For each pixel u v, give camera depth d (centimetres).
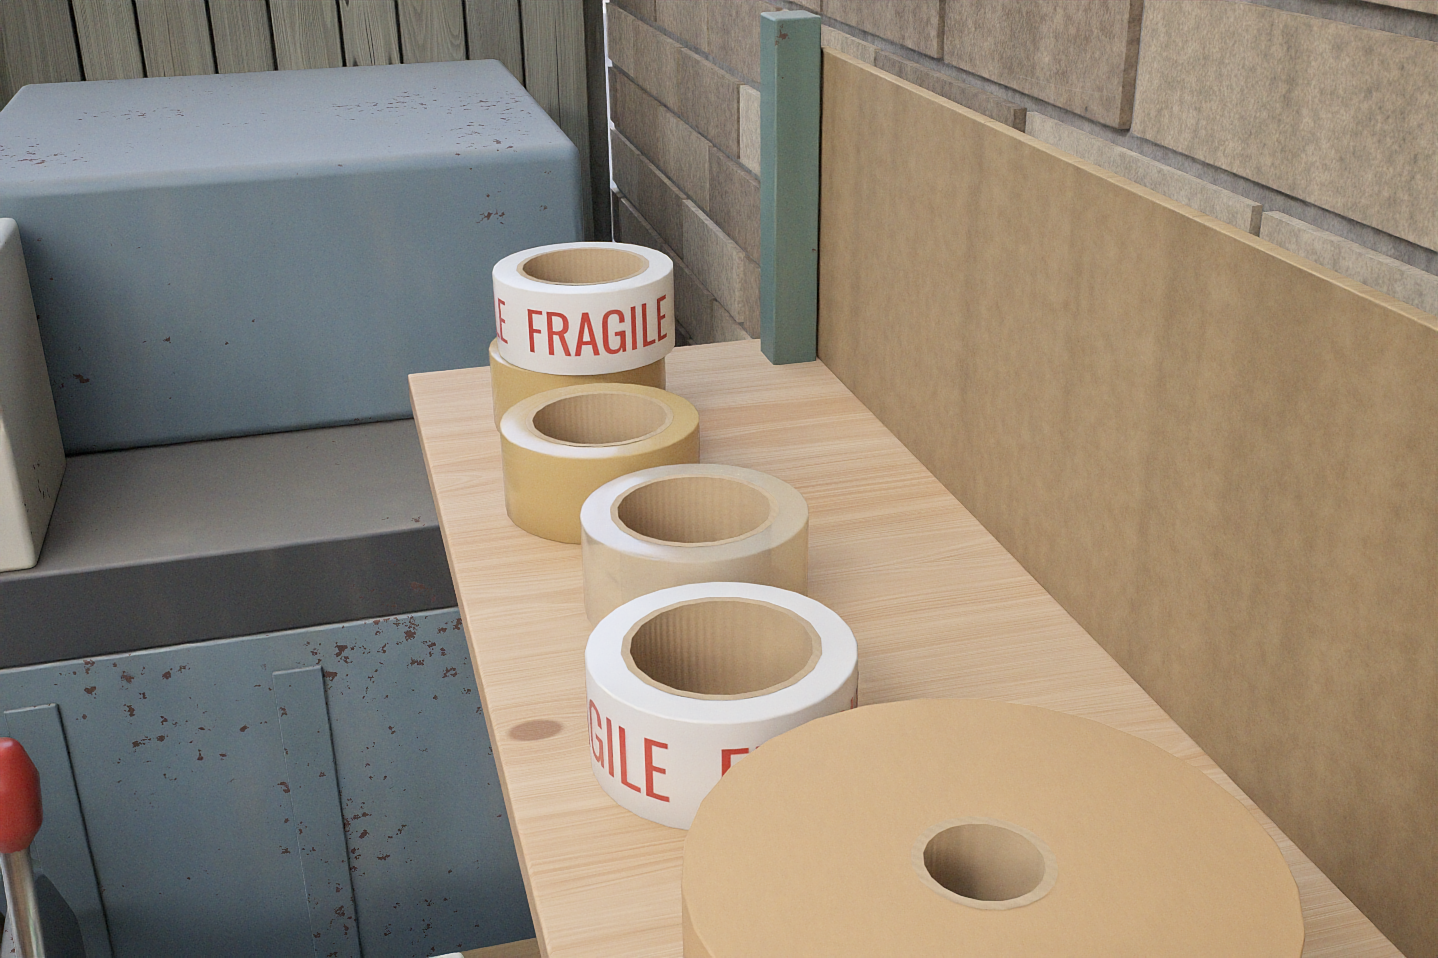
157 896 114.4
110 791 110.0
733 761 53.7
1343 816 51.0
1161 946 39.4
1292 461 51.4
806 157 94.6
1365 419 47.5
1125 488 62.8
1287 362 51.1
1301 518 51.3
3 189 111.0
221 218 115.6
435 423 91.3
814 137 94.2
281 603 107.7
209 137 124.8
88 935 113.8
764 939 39.8
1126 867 42.3
